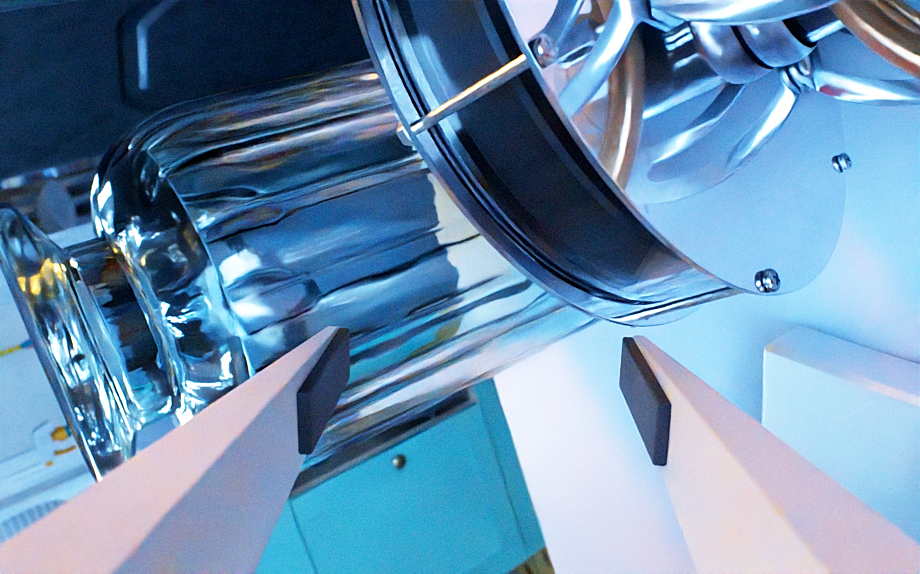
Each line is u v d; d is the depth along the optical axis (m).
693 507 0.099
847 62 0.169
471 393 1.891
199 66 1.283
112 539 0.062
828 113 0.159
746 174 0.124
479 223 0.111
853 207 0.179
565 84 0.094
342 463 1.724
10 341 1.780
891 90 0.141
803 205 0.137
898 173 0.168
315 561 1.657
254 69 1.359
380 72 0.106
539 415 0.323
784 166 0.136
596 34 0.102
